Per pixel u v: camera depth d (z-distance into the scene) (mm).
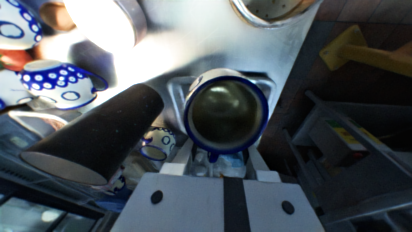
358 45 825
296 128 1425
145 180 70
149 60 246
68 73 227
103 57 250
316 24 795
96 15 150
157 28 208
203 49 223
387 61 588
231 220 55
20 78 201
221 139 141
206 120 177
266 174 93
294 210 60
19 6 186
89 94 268
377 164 558
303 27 190
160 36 216
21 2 201
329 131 901
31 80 201
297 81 1056
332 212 725
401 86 1007
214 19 193
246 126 144
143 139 302
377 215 558
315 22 789
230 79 89
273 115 1328
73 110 351
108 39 172
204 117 177
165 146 326
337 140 835
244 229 53
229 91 171
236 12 174
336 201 733
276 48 212
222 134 159
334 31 811
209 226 54
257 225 56
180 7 187
